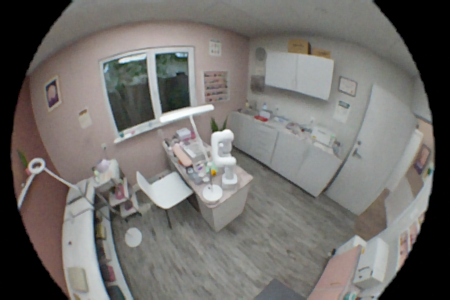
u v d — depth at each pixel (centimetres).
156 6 48.5
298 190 181.8
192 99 181.8
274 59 145.1
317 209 144.3
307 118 172.7
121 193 107.1
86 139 90.3
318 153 134.8
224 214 112.8
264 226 136.8
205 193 95.2
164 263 91.1
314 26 66.8
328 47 86.0
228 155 109.6
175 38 110.8
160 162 192.3
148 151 168.9
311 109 160.5
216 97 207.6
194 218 148.4
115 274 46.7
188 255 104.9
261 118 210.0
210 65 168.3
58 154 55.3
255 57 191.2
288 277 73.4
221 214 107.7
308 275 66.9
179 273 84.0
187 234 128.1
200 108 80.4
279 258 97.1
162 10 59.9
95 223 86.8
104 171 102.7
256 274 84.8
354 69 71.2
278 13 69.0
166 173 208.5
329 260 67.3
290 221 137.4
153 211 150.1
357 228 88.3
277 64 146.1
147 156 171.0
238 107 257.4
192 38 124.5
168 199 122.9
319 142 143.5
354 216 108.9
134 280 59.5
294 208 154.0
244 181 108.4
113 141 122.9
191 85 168.4
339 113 121.7
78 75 48.8
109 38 53.8
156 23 80.8
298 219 137.6
